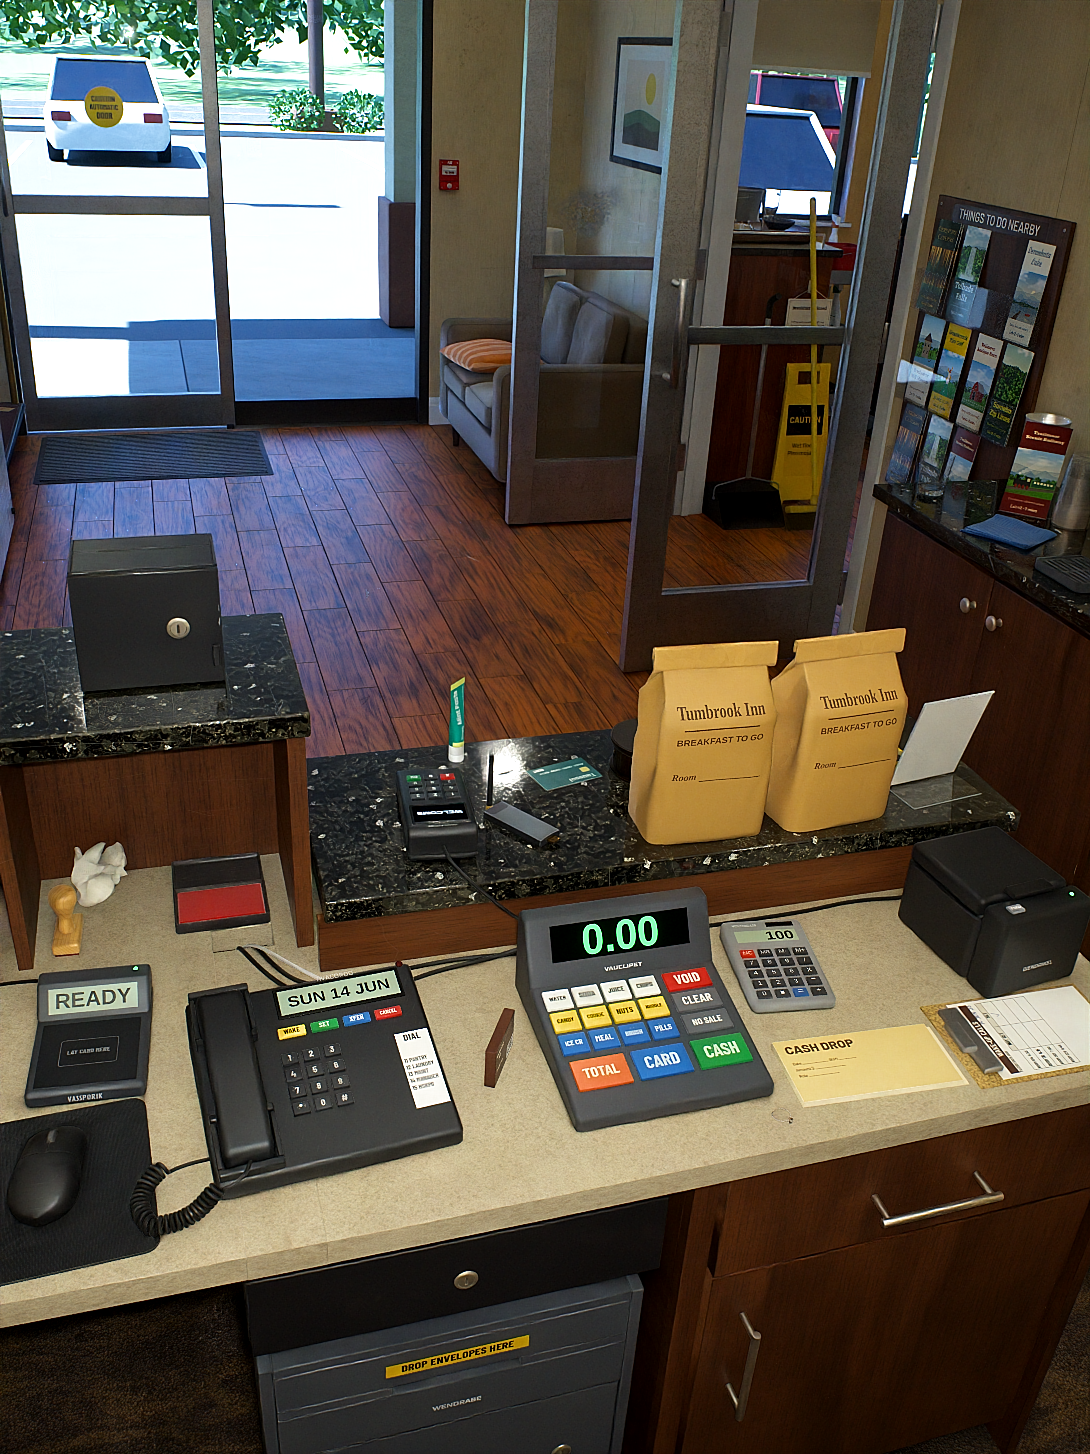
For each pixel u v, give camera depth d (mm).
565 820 1556
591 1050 1293
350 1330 1179
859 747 1523
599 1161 1207
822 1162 1297
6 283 5536
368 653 3955
